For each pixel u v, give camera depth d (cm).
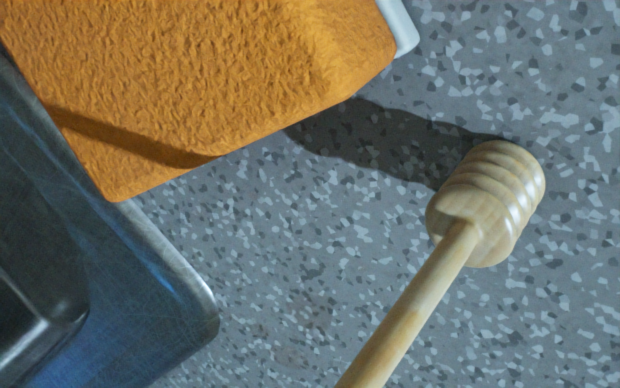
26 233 64.7
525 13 15.7
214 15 15.4
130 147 18.9
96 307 30.3
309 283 23.3
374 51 15.5
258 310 25.2
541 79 16.2
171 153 18.2
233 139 16.9
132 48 17.1
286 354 25.6
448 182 16.4
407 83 18.0
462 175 16.2
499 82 16.8
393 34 16.7
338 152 20.1
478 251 16.0
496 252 15.8
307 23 14.5
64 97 19.3
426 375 22.5
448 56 17.1
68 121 19.7
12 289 70.1
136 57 17.2
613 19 14.9
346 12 15.2
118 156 19.3
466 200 15.6
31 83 19.7
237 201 23.2
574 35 15.4
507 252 15.8
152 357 29.5
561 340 19.3
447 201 15.8
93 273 29.1
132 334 29.8
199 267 25.8
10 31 19.1
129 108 18.2
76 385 34.6
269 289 24.4
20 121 26.5
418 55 17.5
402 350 12.8
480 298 20.0
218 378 28.5
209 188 23.6
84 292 64.4
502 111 17.1
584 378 19.5
